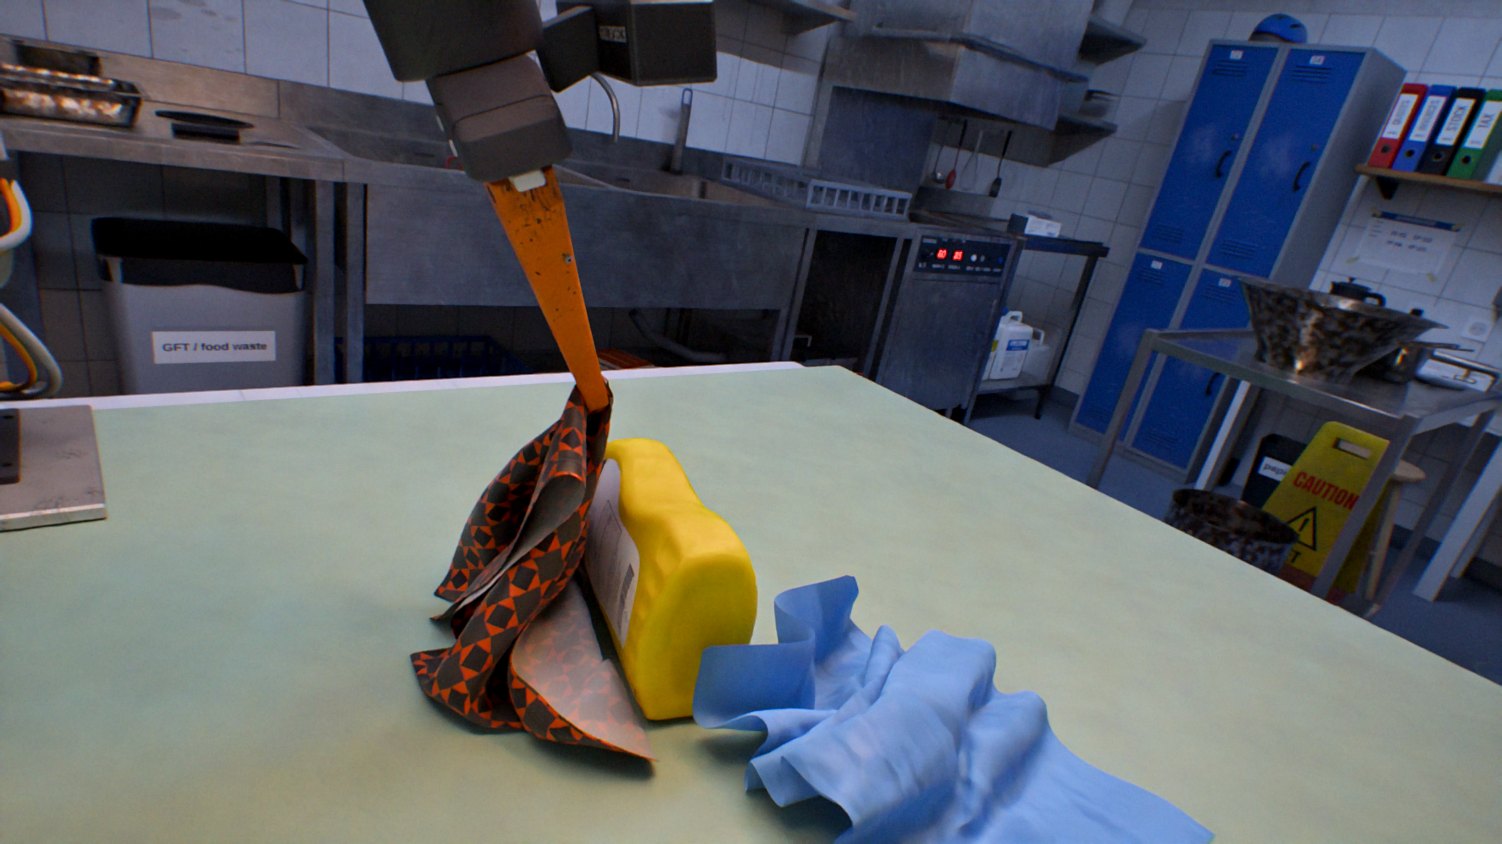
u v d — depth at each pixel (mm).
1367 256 3337
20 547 406
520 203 289
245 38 2106
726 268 2468
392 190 1811
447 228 1917
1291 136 3127
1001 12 2744
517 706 343
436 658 383
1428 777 449
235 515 467
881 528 610
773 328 2737
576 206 2092
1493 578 3122
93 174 2034
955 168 3966
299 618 396
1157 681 487
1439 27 3098
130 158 1510
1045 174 4417
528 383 763
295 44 2175
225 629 379
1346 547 1616
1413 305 3229
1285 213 3166
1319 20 3391
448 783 322
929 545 599
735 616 360
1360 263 3358
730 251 2451
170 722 324
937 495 690
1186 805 391
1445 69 3095
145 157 1523
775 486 645
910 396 3333
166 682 343
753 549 544
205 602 394
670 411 757
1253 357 1868
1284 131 3143
